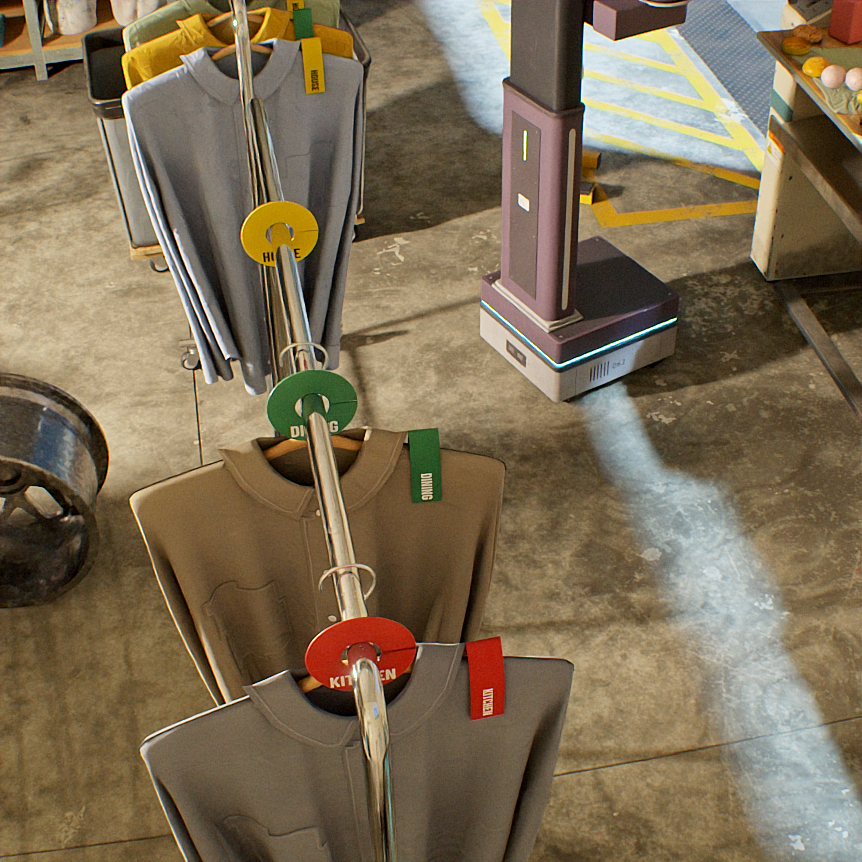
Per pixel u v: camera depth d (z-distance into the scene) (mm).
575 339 3727
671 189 4800
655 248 4504
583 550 3440
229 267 2606
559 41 3232
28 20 5464
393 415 3866
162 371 4049
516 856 1507
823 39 3635
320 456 1324
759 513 3525
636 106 5302
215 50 2372
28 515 3579
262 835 1415
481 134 5138
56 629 3266
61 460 3135
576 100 3353
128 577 3399
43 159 5094
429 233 4600
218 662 1700
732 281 4348
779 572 3360
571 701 3070
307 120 2470
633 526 3501
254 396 3947
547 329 3740
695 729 2997
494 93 5405
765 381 3948
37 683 3135
